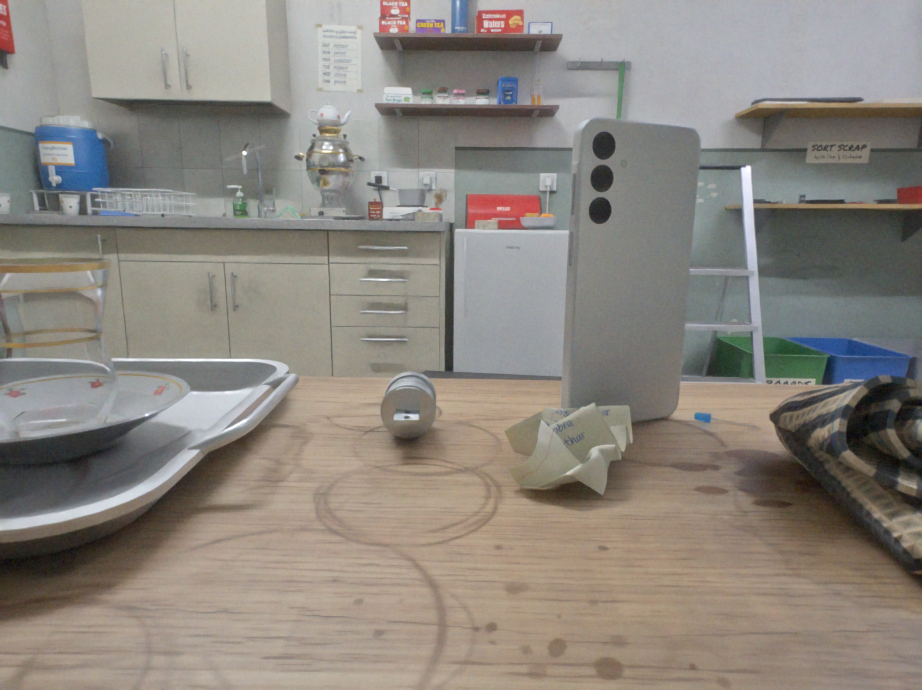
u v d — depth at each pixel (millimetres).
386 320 2530
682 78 2849
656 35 2814
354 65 2859
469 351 2542
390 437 309
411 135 2911
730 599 178
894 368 2620
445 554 199
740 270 2518
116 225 2432
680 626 165
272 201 2984
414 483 254
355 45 2842
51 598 175
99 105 2918
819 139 2893
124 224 2431
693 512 231
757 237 2987
